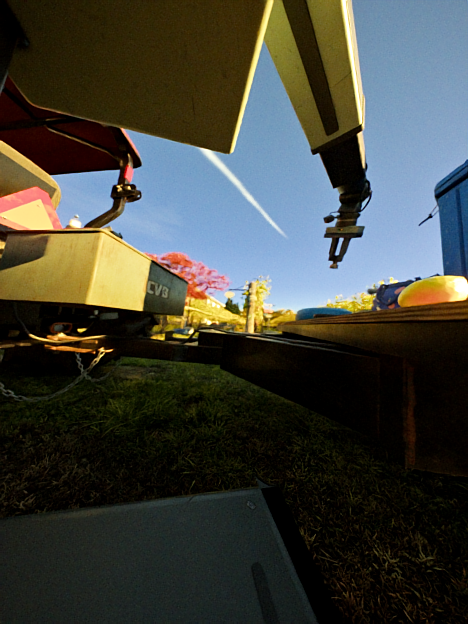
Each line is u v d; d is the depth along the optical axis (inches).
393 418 9.49
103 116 10.24
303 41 10.10
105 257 19.31
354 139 15.42
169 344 26.92
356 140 15.49
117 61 8.00
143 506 8.22
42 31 7.28
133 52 7.70
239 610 5.39
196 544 6.92
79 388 39.88
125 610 5.26
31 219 35.04
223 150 11.83
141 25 6.98
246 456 22.16
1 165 34.74
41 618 5.03
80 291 18.03
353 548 14.13
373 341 9.19
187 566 6.28
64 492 16.96
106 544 6.75
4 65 7.10
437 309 5.86
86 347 28.43
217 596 5.64
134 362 67.82
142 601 5.45
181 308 39.25
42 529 7.10
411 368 8.91
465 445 8.35
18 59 8.13
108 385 44.44
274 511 8.36
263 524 7.76
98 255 18.53
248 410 34.69
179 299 37.89
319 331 17.32
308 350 14.85
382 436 10.15
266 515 8.15
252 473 20.65
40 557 6.28
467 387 8.65
